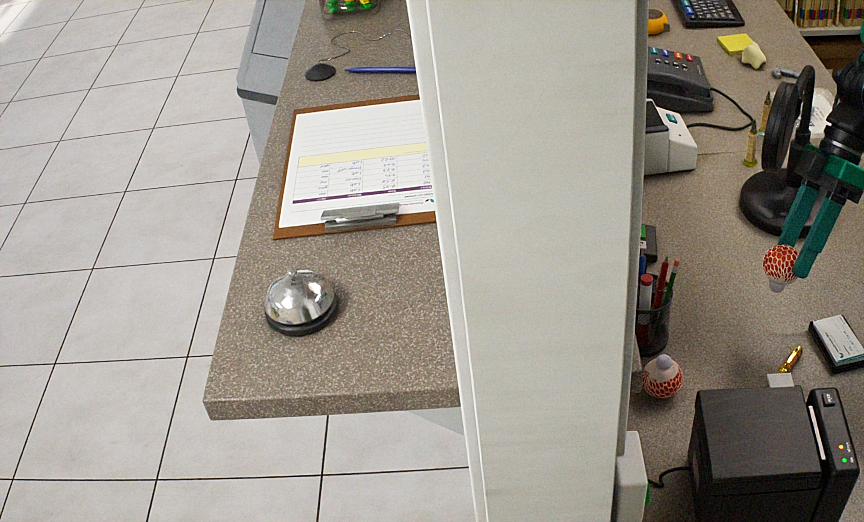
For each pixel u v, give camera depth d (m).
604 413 0.736
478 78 0.532
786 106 1.142
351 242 1.117
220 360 0.987
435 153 0.600
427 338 0.975
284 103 1.406
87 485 2.167
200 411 2.322
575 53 0.519
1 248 3.012
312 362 0.968
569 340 0.678
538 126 0.554
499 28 0.510
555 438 0.759
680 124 1.649
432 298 1.022
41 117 3.730
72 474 2.199
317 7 1.675
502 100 0.542
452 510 1.999
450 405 0.937
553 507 0.830
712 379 1.254
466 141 0.562
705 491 1.007
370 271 1.071
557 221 0.603
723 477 0.972
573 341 0.679
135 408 2.356
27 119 3.738
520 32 0.511
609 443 0.763
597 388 0.715
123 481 2.167
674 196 1.584
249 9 4.271
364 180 1.207
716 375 1.259
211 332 2.551
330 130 1.315
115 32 4.315
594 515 0.839
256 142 2.440
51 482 2.184
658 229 1.521
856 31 2.680
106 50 4.161
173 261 2.825
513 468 0.788
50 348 2.580
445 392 0.923
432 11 0.504
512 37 0.514
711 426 1.030
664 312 1.275
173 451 2.227
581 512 0.836
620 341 0.679
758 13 2.094
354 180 1.210
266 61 2.274
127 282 2.773
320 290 0.997
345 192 1.191
